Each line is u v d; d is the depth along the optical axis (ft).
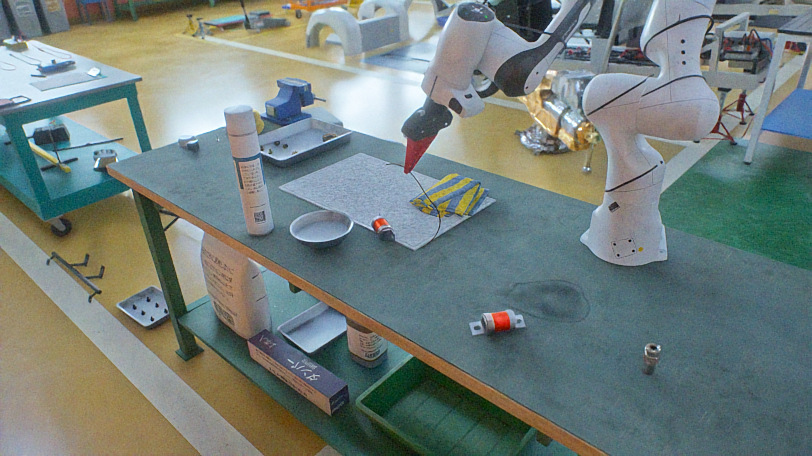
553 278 4.027
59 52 12.016
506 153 12.544
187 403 6.675
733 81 11.924
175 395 6.791
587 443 2.843
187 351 7.320
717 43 11.862
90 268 9.260
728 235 9.304
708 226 9.569
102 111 16.301
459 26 3.373
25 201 10.184
